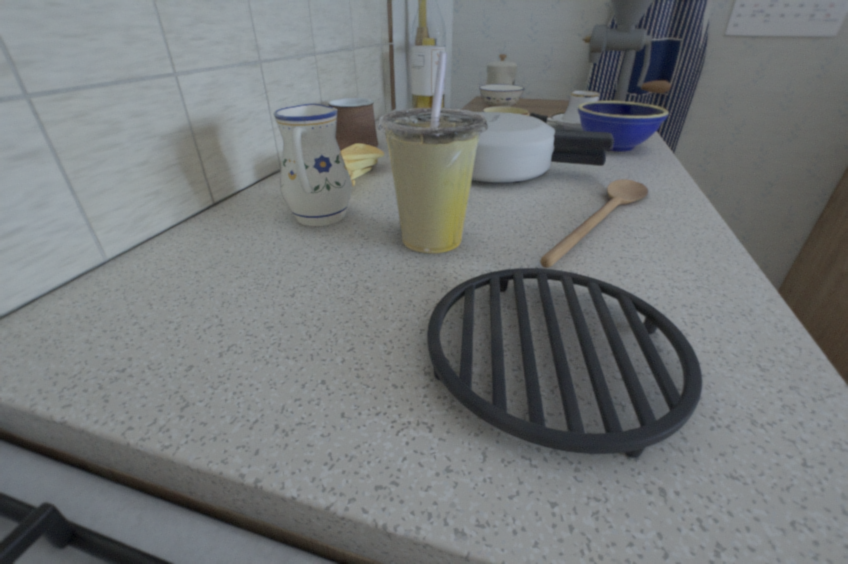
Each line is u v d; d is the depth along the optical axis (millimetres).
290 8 614
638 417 229
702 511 199
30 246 343
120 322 325
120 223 415
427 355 292
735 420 244
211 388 266
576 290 361
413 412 250
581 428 219
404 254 417
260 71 574
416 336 310
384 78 981
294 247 430
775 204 1507
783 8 1228
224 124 527
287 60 627
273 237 450
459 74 1591
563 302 346
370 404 255
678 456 224
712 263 400
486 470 218
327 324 322
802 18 1227
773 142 1412
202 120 492
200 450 228
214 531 231
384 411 251
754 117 1391
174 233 460
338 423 243
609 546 186
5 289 331
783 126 1380
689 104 1392
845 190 1369
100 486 254
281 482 212
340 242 440
